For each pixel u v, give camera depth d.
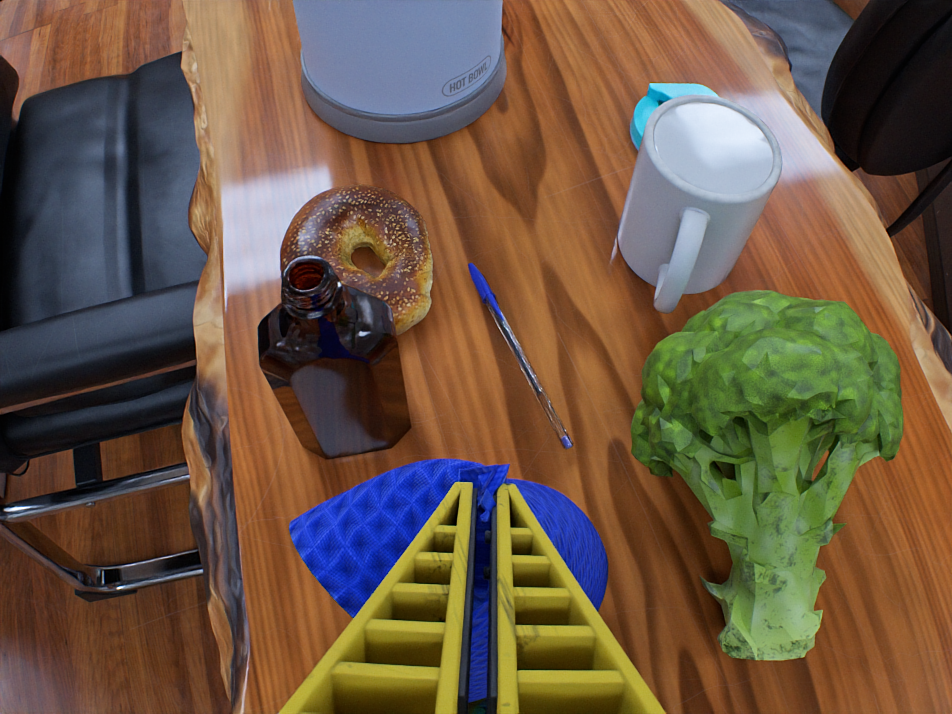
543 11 0.604
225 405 0.442
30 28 1.757
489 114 0.547
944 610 0.380
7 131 0.839
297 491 0.417
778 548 0.336
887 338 0.463
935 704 0.354
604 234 0.498
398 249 0.464
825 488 0.332
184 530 1.166
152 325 0.552
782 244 0.496
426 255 0.466
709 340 0.335
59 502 0.794
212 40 0.590
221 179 0.520
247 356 0.456
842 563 0.396
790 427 0.317
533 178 0.519
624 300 0.475
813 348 0.298
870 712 0.356
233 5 0.611
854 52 0.661
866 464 0.424
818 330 0.314
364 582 0.190
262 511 0.412
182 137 0.862
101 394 0.750
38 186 0.838
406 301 0.449
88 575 1.068
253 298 0.475
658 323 0.467
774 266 0.488
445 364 0.454
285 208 0.507
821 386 0.291
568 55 0.578
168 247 0.796
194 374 0.769
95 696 1.035
